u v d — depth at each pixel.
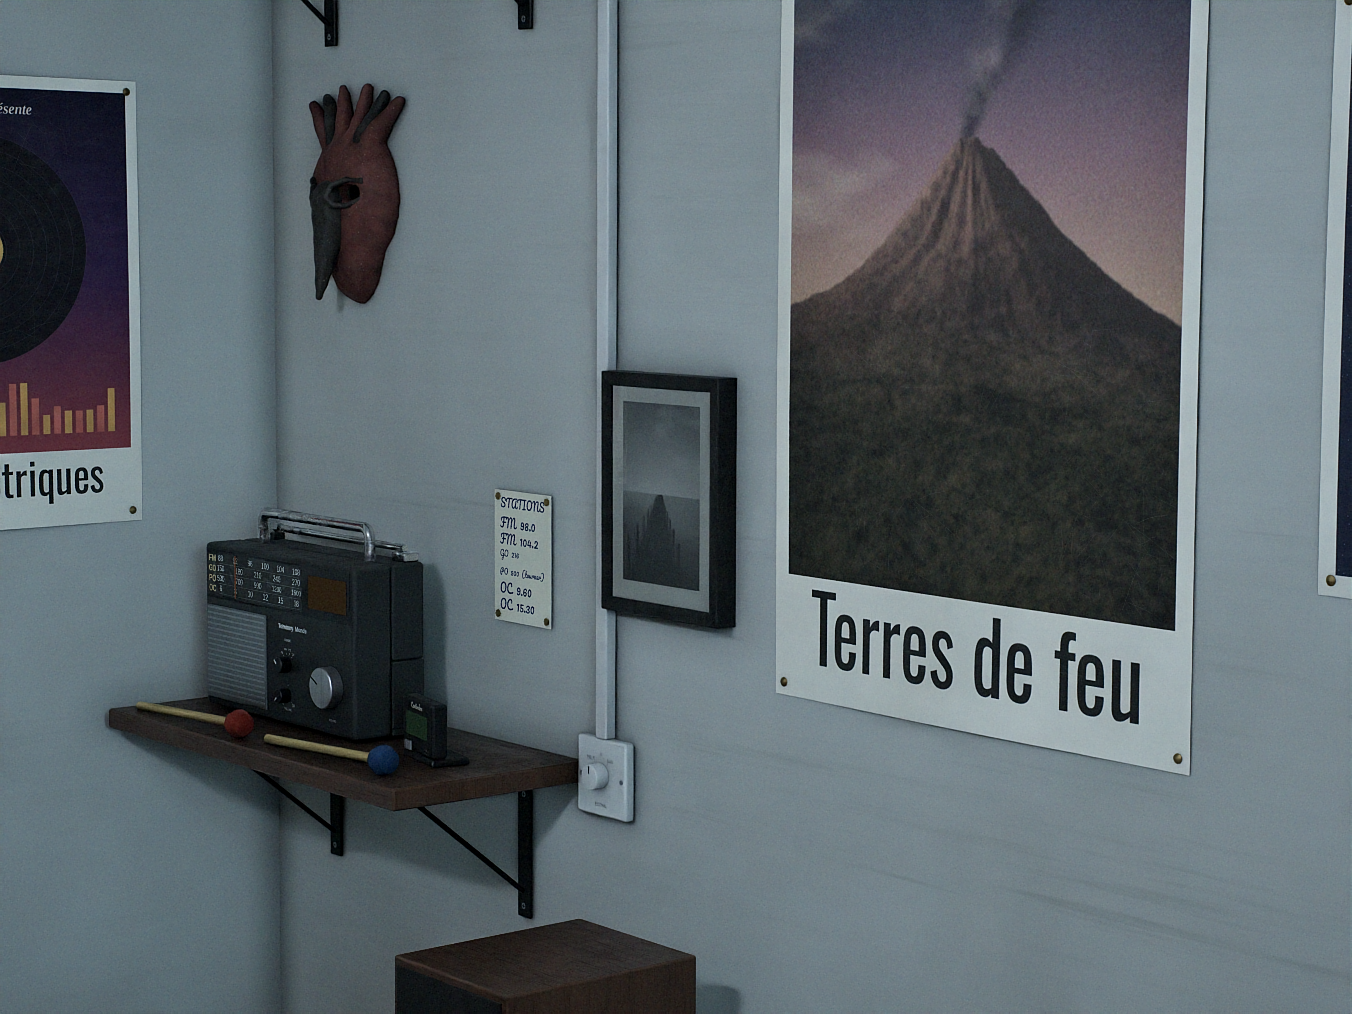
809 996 2.554
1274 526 2.103
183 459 3.156
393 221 3.004
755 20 2.531
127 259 3.087
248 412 3.207
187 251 3.138
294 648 2.949
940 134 2.351
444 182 2.934
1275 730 2.114
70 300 3.045
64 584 3.072
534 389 2.831
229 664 3.055
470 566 2.940
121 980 3.160
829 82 2.456
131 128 3.078
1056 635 2.281
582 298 2.759
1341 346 2.042
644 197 2.673
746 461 2.578
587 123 2.736
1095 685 2.251
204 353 3.163
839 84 2.446
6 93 2.975
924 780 2.418
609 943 2.574
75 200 3.040
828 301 2.473
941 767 2.400
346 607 2.862
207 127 3.142
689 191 2.619
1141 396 2.195
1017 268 2.291
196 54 3.125
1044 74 2.254
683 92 2.617
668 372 2.660
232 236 3.174
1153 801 2.214
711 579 2.591
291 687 2.959
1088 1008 2.283
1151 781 2.214
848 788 2.495
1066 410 2.258
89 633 3.097
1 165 2.979
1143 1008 2.236
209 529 3.186
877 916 2.476
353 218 3.009
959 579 2.364
